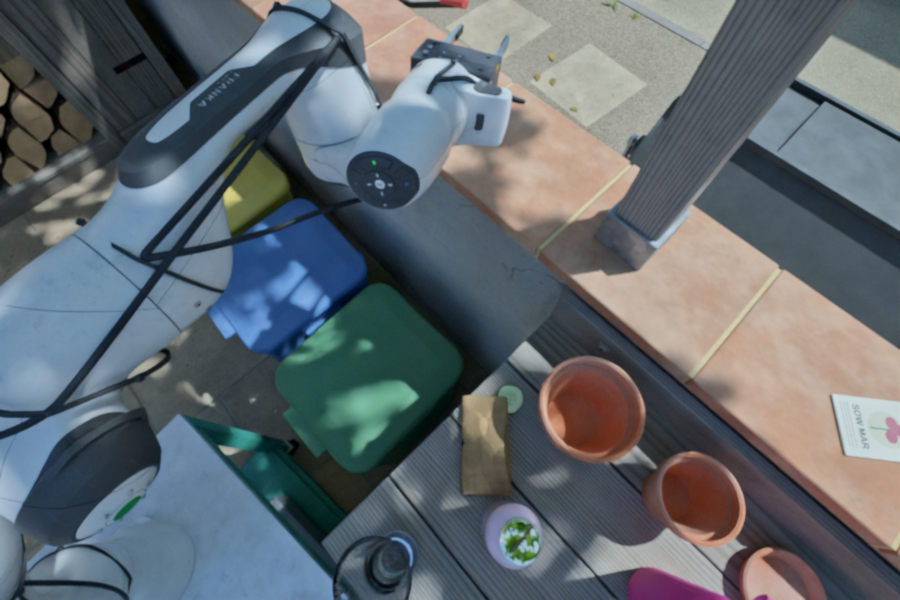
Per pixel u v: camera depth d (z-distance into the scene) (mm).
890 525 504
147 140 336
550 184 717
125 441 352
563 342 750
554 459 674
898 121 2025
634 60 2245
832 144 810
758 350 593
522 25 2380
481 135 510
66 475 322
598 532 632
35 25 1570
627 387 606
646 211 563
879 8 2353
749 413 560
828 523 549
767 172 817
